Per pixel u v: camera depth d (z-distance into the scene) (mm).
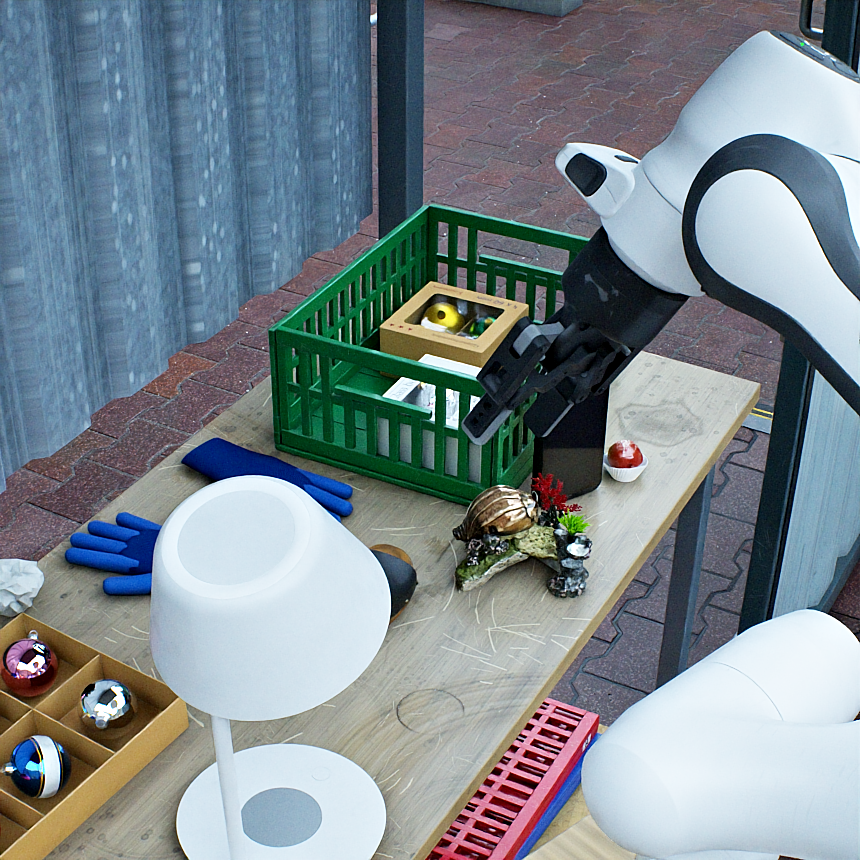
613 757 995
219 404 3578
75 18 1535
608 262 966
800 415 2145
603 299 972
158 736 1418
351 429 1796
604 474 1830
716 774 973
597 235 981
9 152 1490
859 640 2862
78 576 1657
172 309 1857
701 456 1863
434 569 1674
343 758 1403
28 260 1567
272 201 1961
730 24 6128
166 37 1683
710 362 3754
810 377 2120
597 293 973
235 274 1934
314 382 1904
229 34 1790
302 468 1838
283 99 1912
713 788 971
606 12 6215
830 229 786
